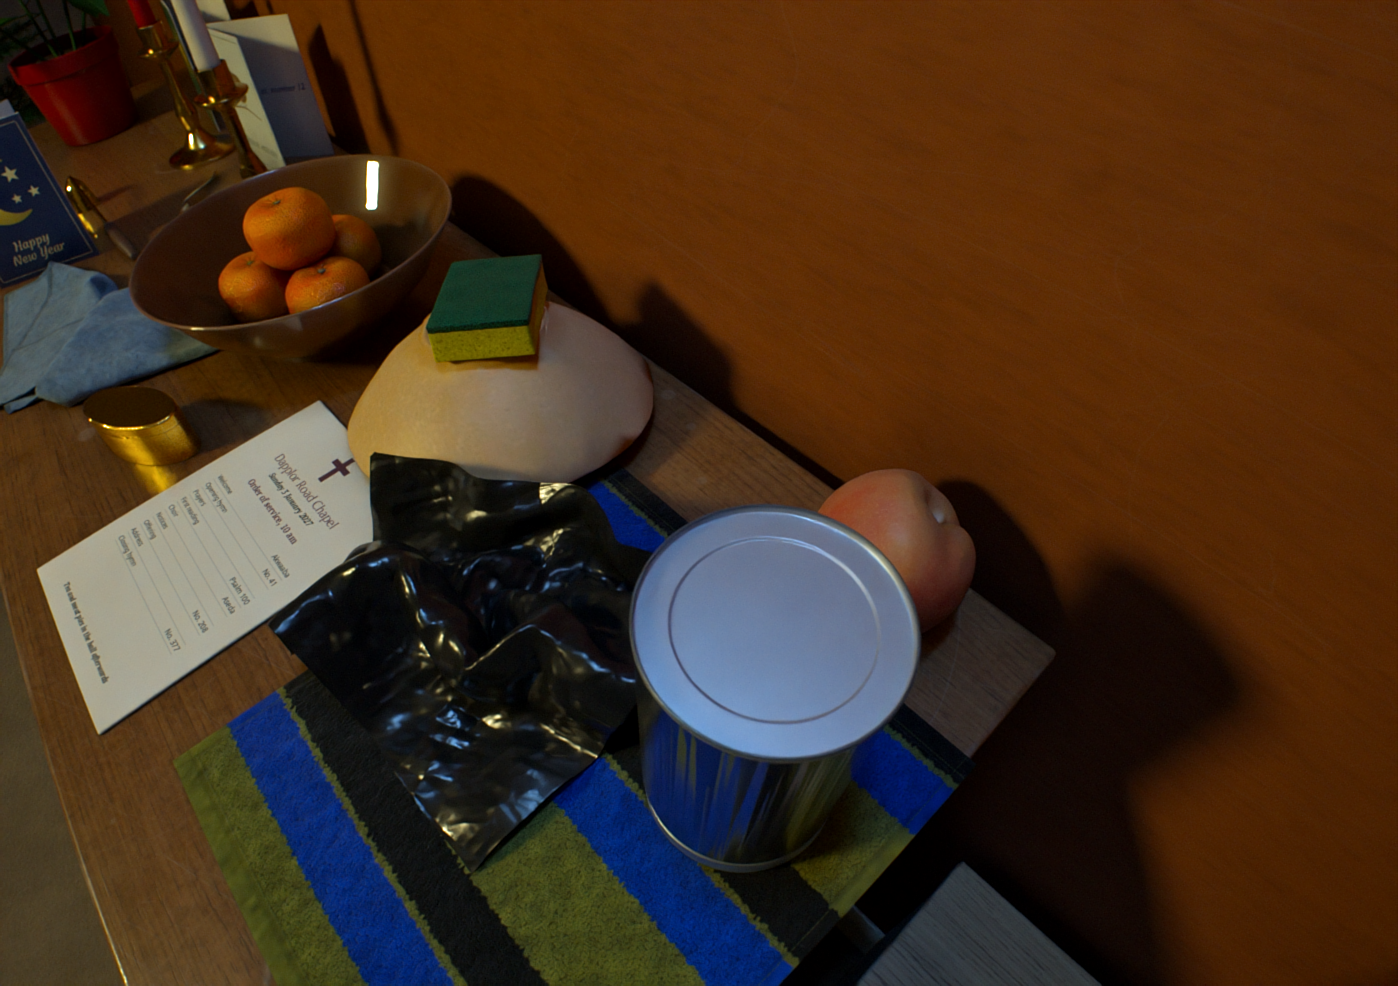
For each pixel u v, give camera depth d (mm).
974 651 371
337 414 503
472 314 405
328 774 336
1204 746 346
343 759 341
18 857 1058
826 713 204
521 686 328
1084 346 288
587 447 432
